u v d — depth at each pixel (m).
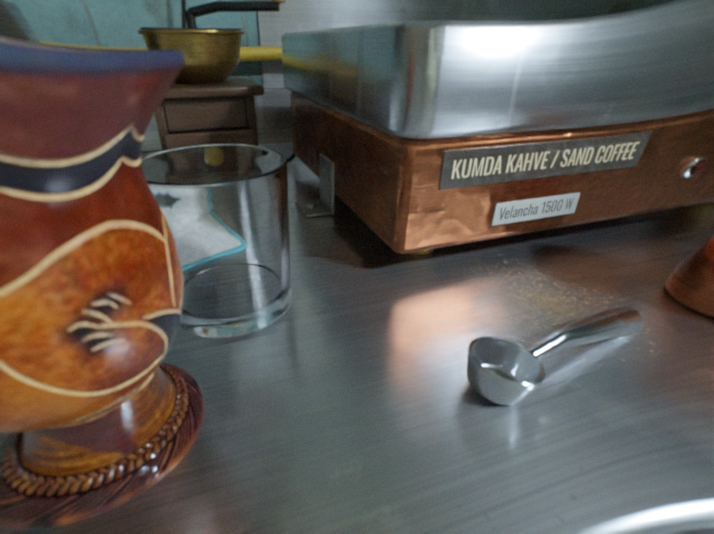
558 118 0.241
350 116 0.283
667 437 0.166
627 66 0.239
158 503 0.141
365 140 0.281
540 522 0.135
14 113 0.074
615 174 0.293
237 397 0.183
